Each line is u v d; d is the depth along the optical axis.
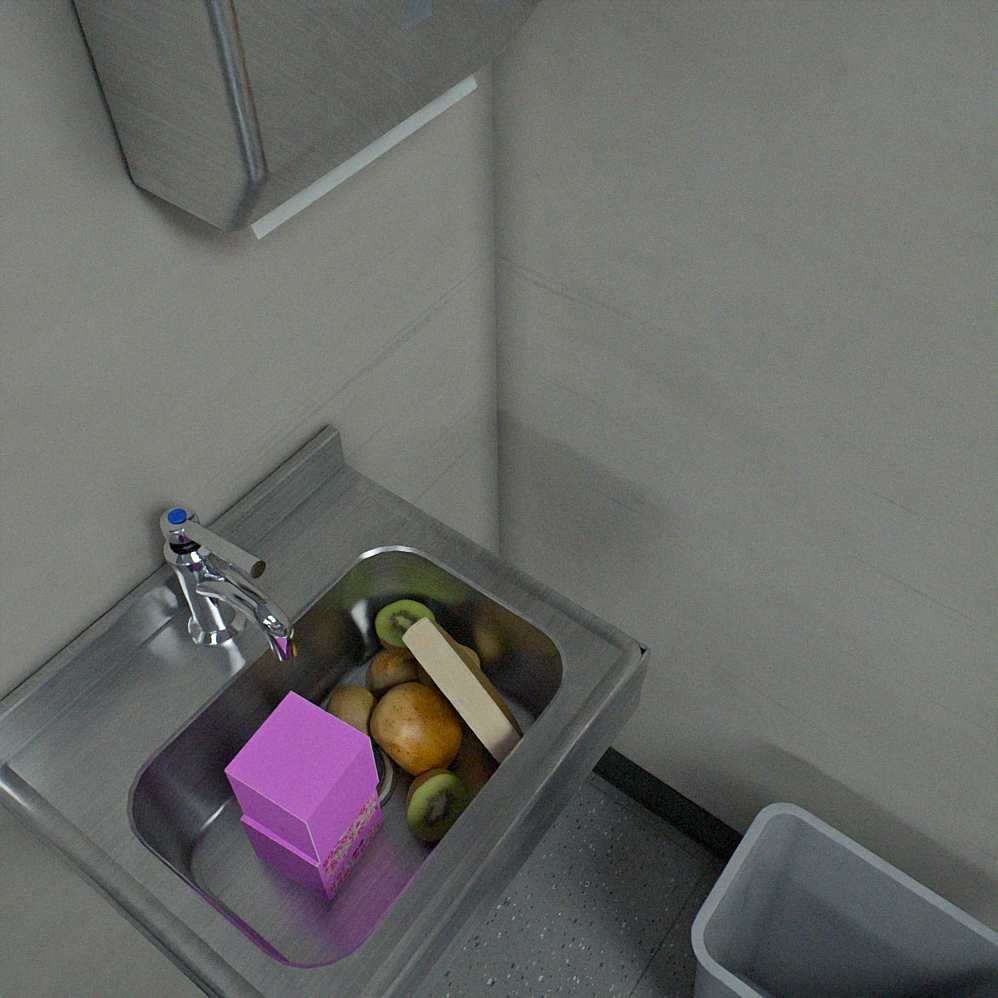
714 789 1.543
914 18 0.706
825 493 1.026
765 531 1.115
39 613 0.804
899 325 0.857
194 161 0.617
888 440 0.938
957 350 0.840
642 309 1.021
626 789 1.718
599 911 1.609
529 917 1.604
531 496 1.353
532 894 1.625
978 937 1.158
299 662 0.942
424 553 0.956
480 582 0.934
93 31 0.598
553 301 1.093
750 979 1.542
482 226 1.060
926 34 0.708
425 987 0.792
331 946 0.857
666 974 1.553
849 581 1.084
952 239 0.785
